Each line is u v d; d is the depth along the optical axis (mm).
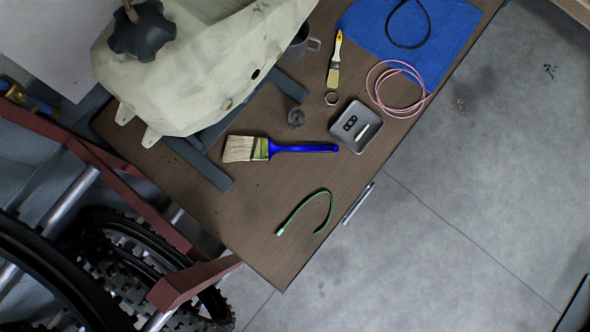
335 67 978
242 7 581
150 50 444
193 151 928
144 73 467
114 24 444
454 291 1712
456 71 1938
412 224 1776
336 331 1677
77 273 750
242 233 901
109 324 697
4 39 573
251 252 892
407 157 1843
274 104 967
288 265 886
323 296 1709
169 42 474
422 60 992
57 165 979
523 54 1964
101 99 958
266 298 1707
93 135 1033
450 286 1717
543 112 1895
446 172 1828
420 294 1710
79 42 721
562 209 1790
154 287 454
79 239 1078
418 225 1775
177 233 817
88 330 717
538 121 1885
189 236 1763
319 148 932
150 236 1557
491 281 1721
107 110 963
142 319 1684
